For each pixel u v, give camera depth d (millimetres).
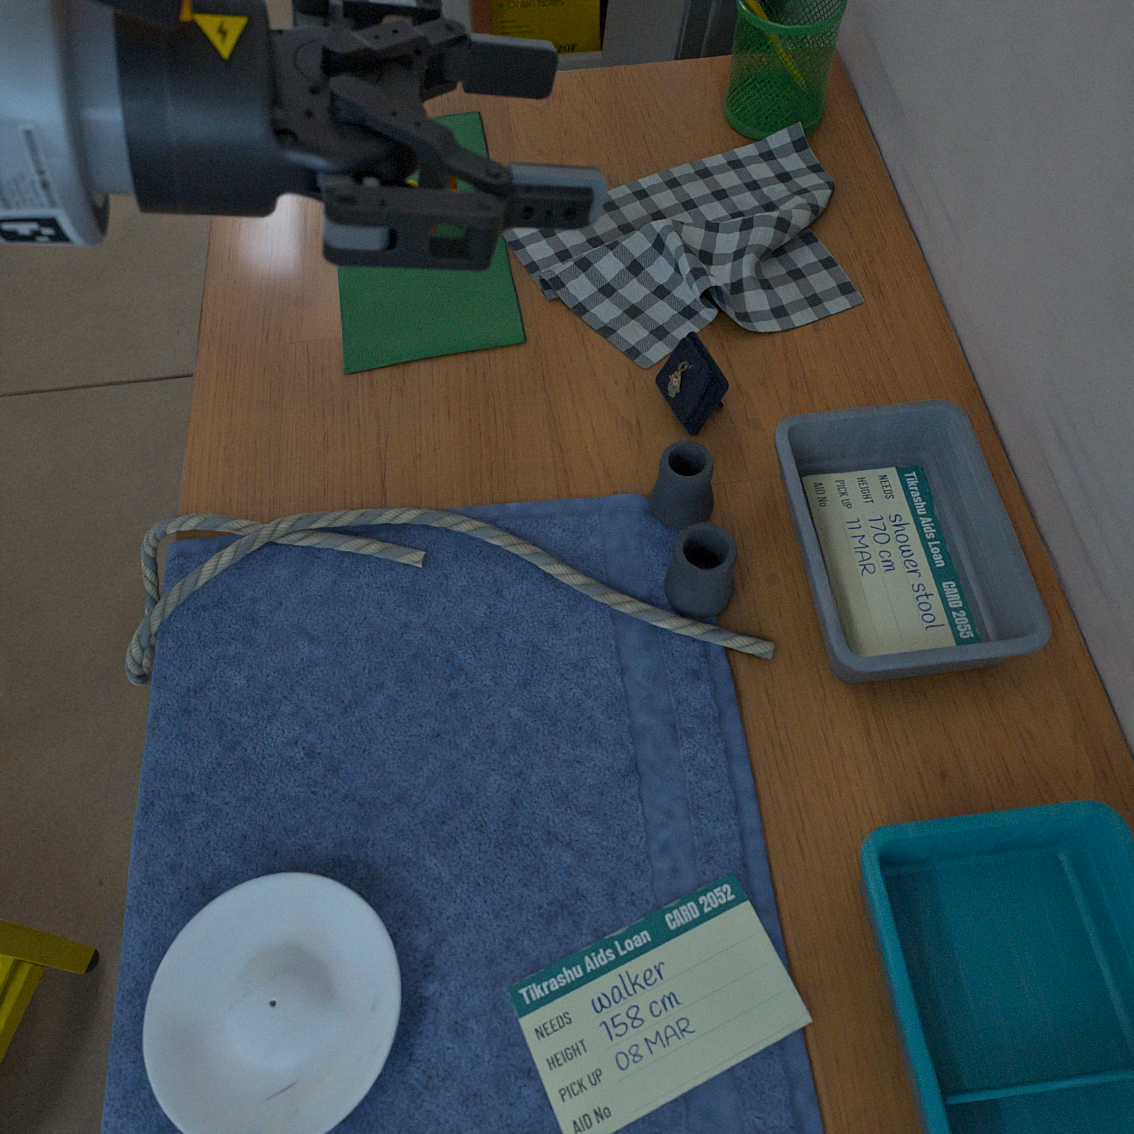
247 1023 445
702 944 472
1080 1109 435
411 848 499
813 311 684
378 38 358
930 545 581
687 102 807
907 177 736
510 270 711
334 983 461
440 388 658
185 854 500
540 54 393
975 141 625
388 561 586
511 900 485
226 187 326
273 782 519
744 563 584
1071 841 481
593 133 789
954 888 484
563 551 587
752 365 662
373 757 524
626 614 565
